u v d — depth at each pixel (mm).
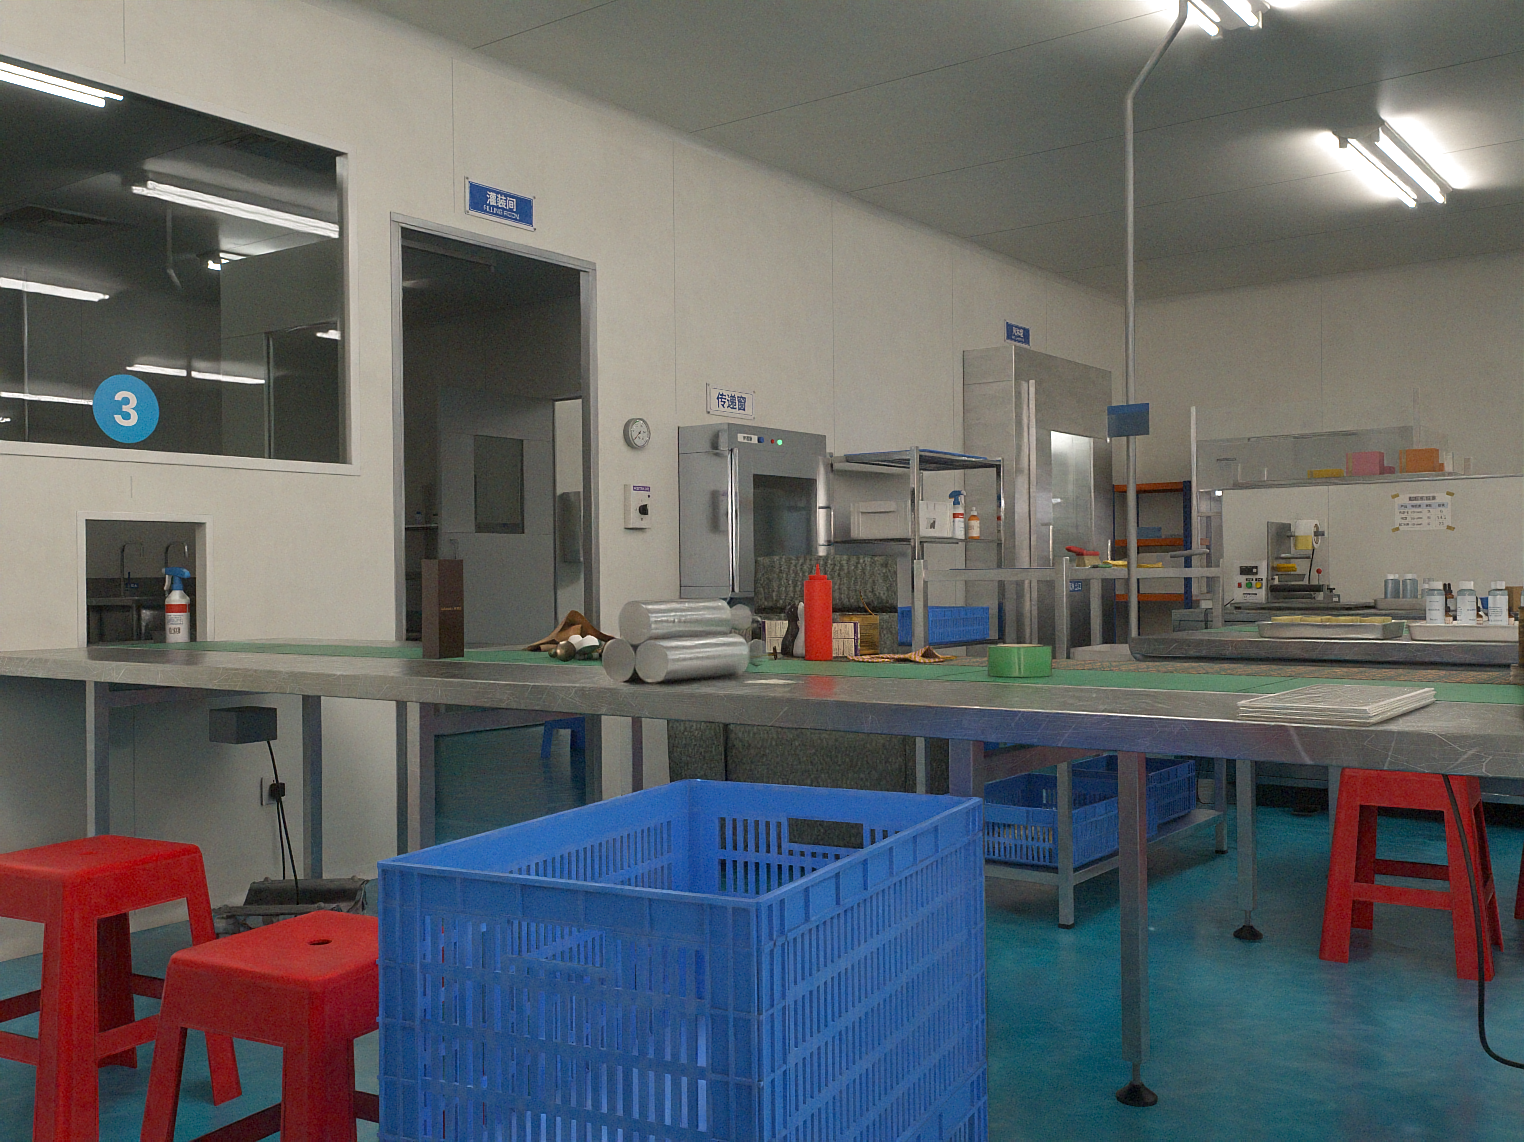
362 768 4461
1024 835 3852
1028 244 7745
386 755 4536
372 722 4493
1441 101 5486
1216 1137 2354
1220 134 5848
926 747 3982
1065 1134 2369
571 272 8323
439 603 2968
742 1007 1220
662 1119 1257
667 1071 1254
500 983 1336
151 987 2697
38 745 3657
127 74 3869
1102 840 3943
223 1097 2561
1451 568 5791
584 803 5868
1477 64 5093
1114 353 9287
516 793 6163
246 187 6478
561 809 5723
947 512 6552
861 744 4377
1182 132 5813
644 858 1839
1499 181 6633
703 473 5638
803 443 5978
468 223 4834
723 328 5959
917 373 7247
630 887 1272
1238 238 7676
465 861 1513
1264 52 4935
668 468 5664
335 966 1759
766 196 6213
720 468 5585
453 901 1363
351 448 4435
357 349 4454
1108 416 3791
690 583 5681
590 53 4860
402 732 4581
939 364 7430
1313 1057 2735
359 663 2874
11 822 3603
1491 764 1450
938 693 2000
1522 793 5028
